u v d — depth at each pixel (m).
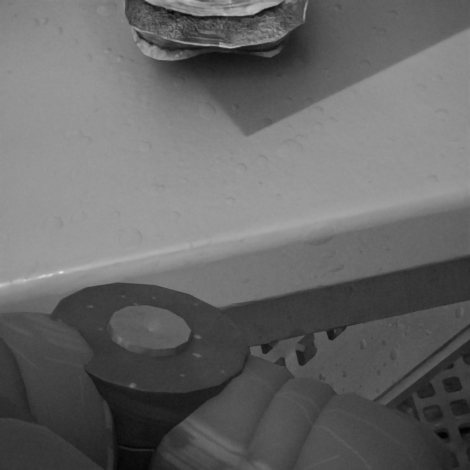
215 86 0.215
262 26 0.202
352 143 0.200
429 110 0.203
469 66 0.209
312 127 0.204
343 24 0.221
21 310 0.193
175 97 0.214
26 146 0.211
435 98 0.204
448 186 0.191
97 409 0.075
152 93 0.216
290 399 0.078
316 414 0.077
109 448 0.075
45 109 0.217
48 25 0.234
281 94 0.211
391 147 0.198
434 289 0.241
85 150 0.208
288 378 0.082
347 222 0.191
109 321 0.081
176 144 0.206
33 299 0.192
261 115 0.208
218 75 0.216
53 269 0.191
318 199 0.193
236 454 0.076
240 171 0.199
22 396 0.073
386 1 0.224
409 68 0.210
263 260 0.194
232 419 0.076
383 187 0.192
